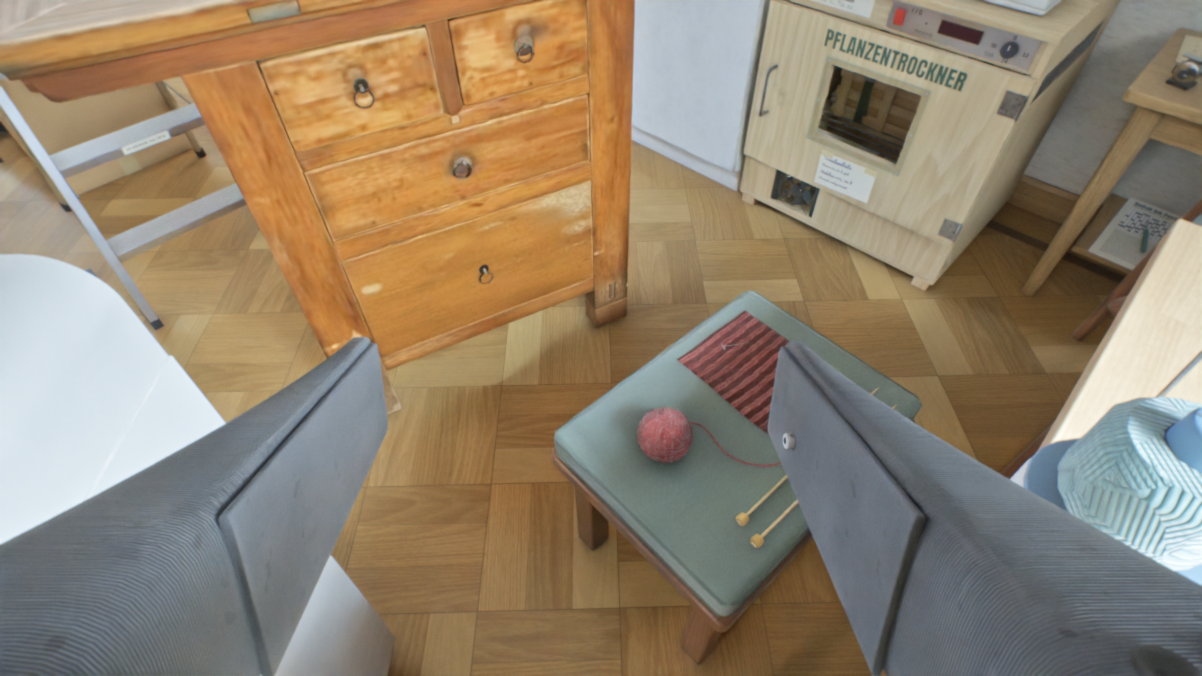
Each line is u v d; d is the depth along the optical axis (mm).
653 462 917
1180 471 306
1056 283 1671
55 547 58
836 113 1887
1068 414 503
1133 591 55
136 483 67
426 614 1122
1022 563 59
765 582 856
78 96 767
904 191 1519
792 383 107
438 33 926
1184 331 561
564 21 1007
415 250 1157
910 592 70
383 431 115
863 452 80
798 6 1465
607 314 1559
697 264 1731
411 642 1091
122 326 463
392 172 1035
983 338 1544
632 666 1063
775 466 911
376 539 1215
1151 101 1224
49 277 426
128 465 462
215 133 868
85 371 430
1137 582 56
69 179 1929
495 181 1144
